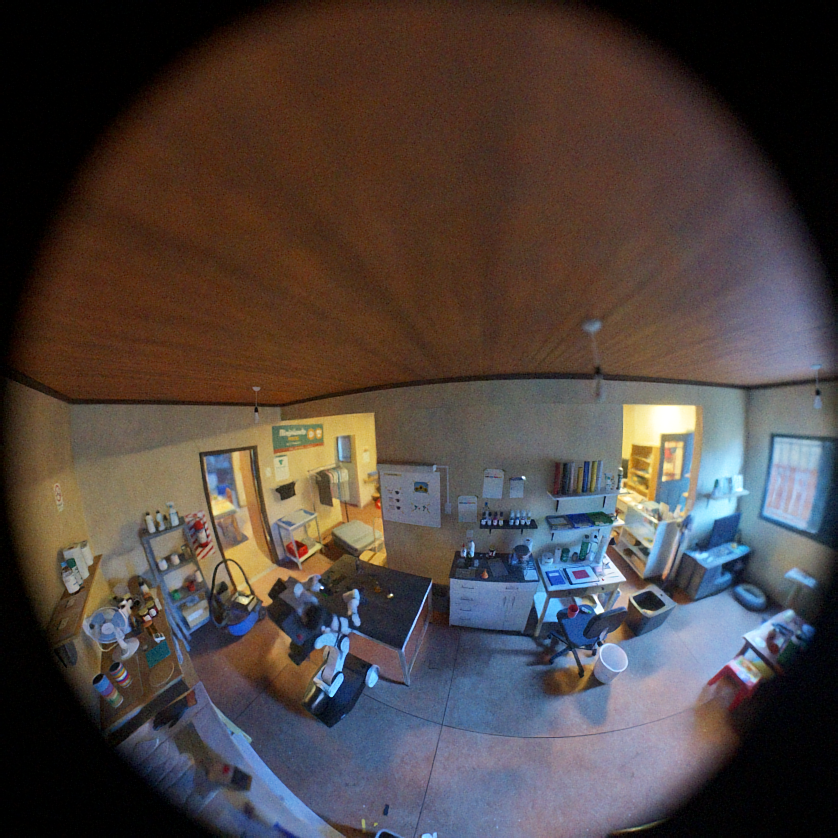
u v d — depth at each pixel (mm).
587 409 1550
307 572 2414
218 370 823
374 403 2180
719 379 713
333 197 201
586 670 789
